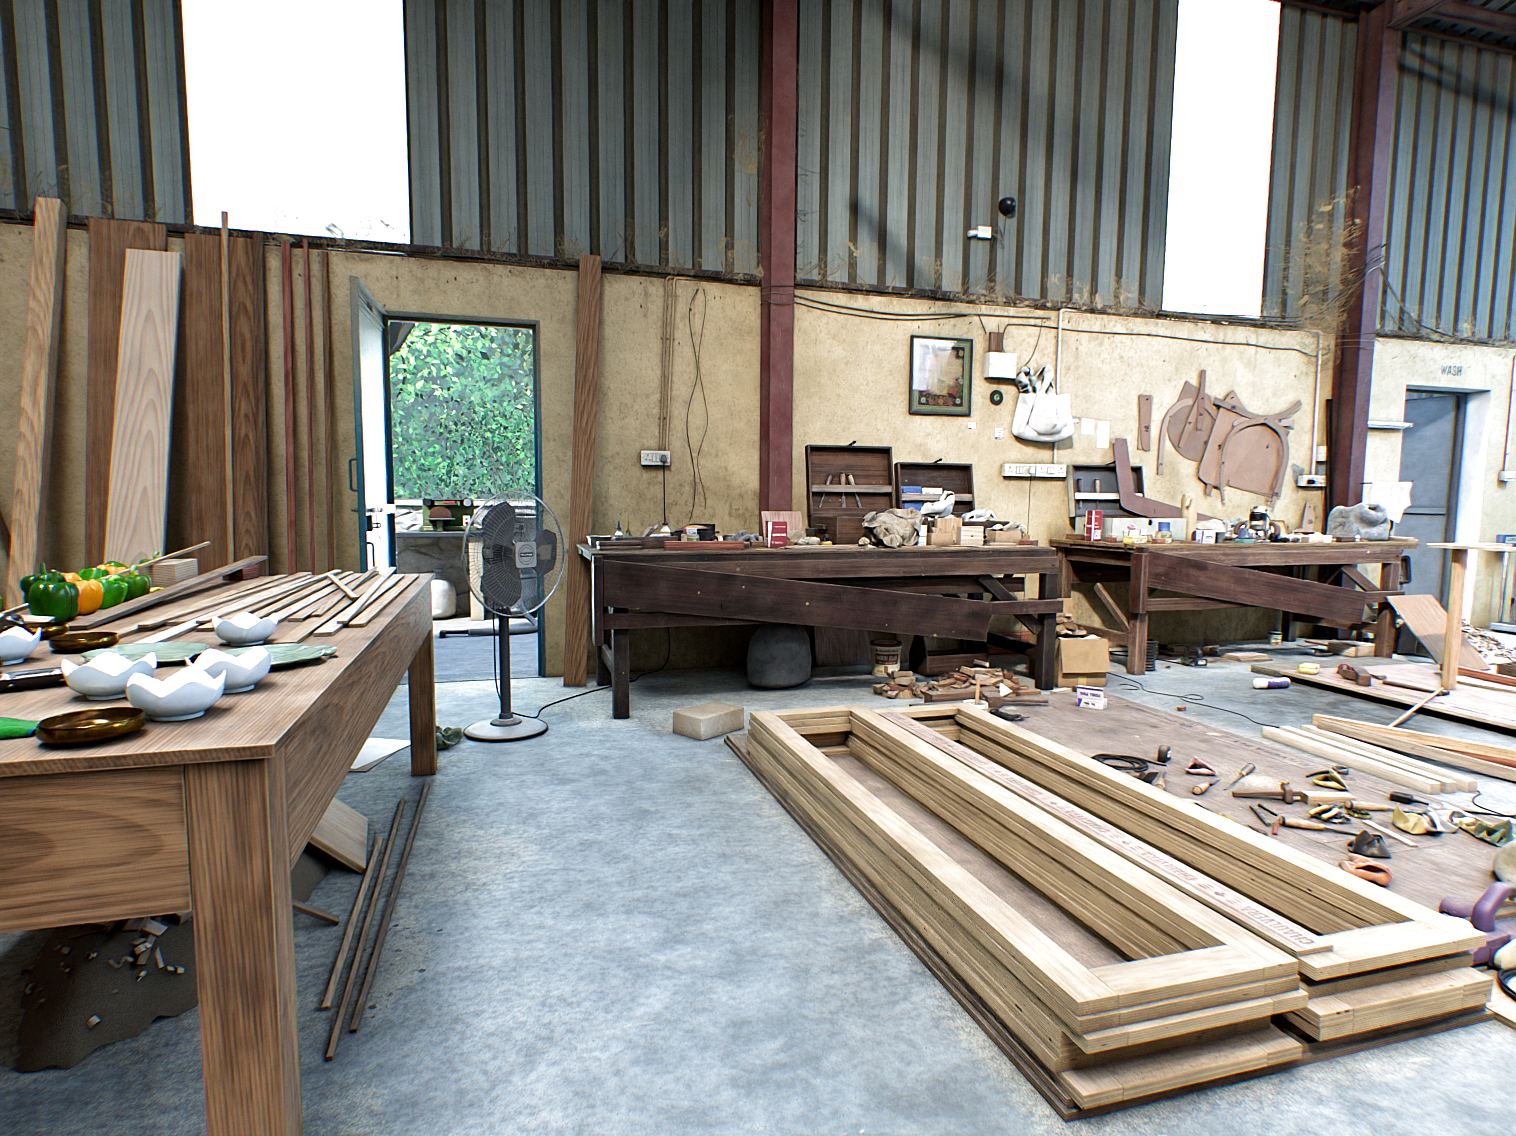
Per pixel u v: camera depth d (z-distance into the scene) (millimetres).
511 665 5526
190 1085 1567
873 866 2300
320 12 4588
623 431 5159
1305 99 6509
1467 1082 1600
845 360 5527
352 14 4623
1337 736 3815
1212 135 6328
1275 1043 1614
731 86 5271
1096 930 2029
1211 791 3101
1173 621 6498
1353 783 3201
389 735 3880
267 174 4579
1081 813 2404
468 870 2479
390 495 4794
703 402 5284
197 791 1019
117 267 4289
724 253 5333
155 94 4400
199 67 4446
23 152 4275
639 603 4100
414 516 7794
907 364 5656
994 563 4725
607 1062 1639
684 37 5139
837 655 5597
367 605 2298
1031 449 5992
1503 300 7315
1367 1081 1601
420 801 3012
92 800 989
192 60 4432
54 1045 1631
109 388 4235
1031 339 5908
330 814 2627
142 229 4335
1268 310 6598
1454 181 7021
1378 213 6424
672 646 5377
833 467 5364
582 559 4939
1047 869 2228
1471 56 6948
